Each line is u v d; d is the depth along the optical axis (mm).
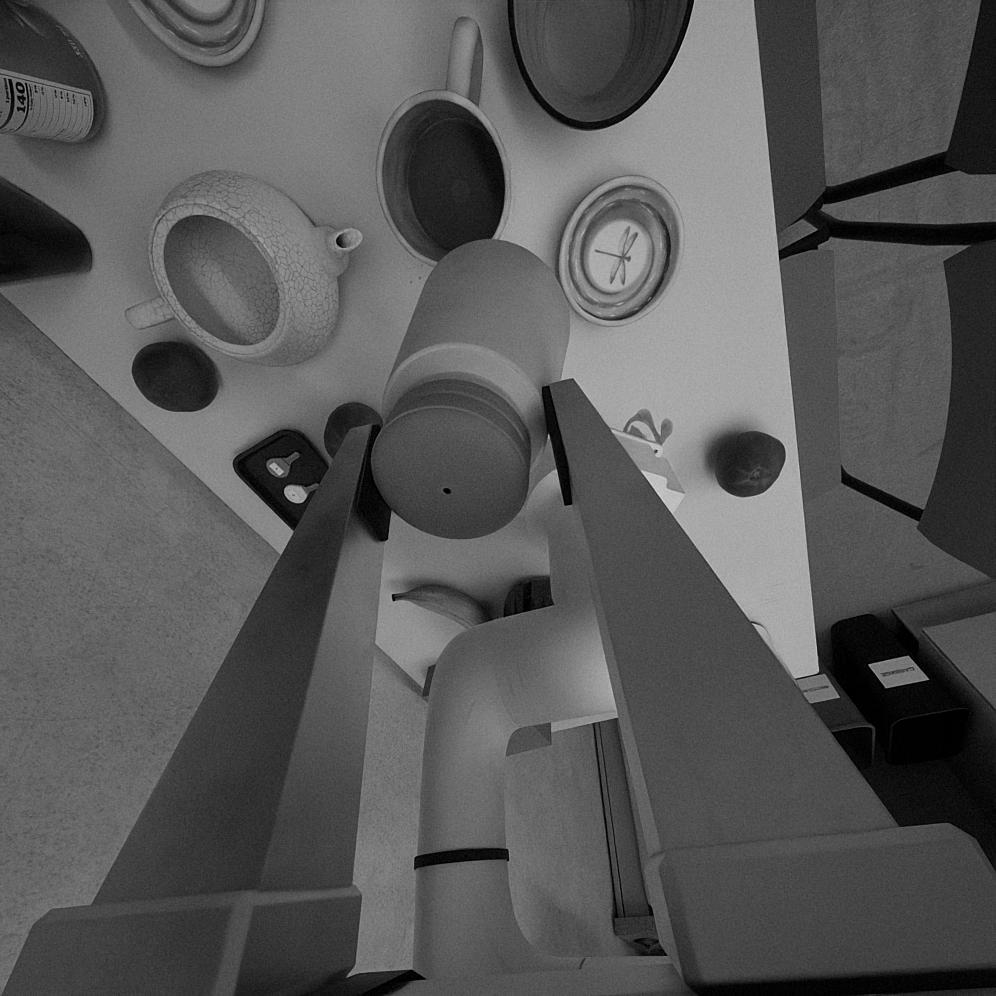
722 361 404
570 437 98
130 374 433
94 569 404
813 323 640
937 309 994
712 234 344
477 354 106
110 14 283
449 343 105
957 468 568
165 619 444
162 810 64
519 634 290
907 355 1058
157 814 64
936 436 1184
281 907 56
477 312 116
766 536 529
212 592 499
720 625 64
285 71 296
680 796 52
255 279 370
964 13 723
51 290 388
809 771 51
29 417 397
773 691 57
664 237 337
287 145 320
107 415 460
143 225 355
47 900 312
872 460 1235
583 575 312
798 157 526
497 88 298
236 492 518
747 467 413
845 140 824
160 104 309
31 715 335
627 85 272
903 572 1493
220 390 440
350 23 282
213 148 323
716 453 462
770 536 529
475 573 587
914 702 1349
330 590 84
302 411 451
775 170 536
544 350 125
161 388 385
